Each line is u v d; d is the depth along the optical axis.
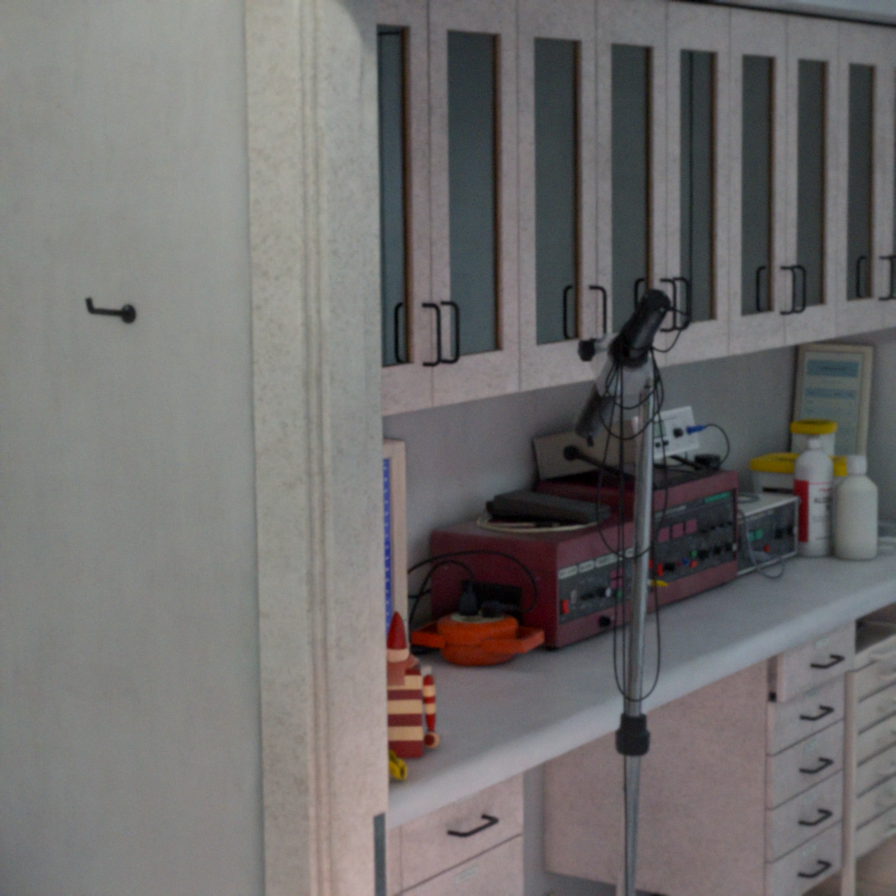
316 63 2.211
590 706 3.617
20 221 2.464
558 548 3.983
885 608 4.929
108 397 2.417
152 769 2.445
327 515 2.271
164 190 2.335
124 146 2.361
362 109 2.286
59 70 2.403
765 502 4.857
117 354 2.402
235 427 2.316
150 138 2.338
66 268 2.431
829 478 4.938
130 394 2.397
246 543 2.326
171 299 2.347
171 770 2.428
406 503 4.123
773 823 4.314
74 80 2.392
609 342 3.210
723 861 4.384
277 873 2.339
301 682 2.289
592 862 4.566
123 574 2.435
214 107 2.282
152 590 2.413
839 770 4.585
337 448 2.268
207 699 2.384
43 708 2.534
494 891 3.449
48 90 2.416
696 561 4.501
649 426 3.259
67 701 2.510
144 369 2.381
